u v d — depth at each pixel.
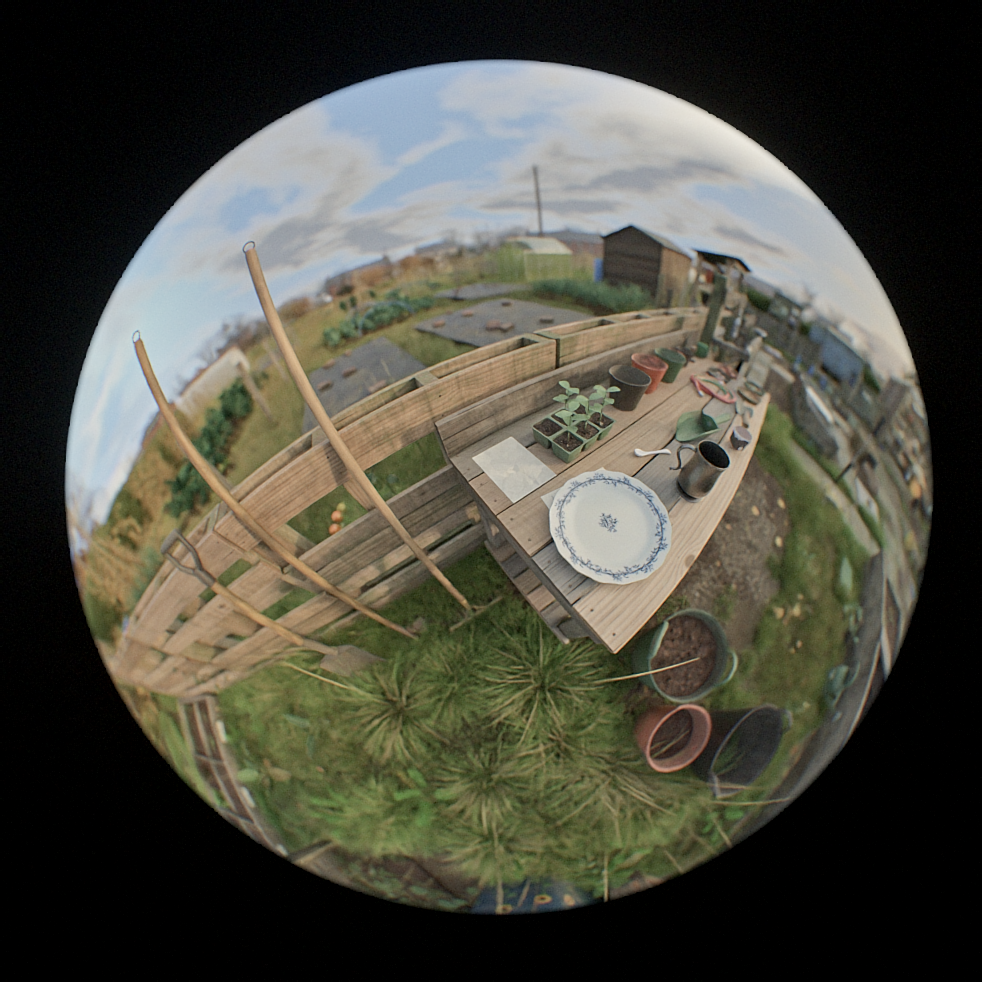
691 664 0.615
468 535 1.105
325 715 0.705
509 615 1.067
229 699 0.580
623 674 0.820
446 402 0.593
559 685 0.830
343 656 0.774
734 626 0.805
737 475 0.489
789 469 1.249
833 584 0.602
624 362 0.801
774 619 0.712
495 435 0.663
